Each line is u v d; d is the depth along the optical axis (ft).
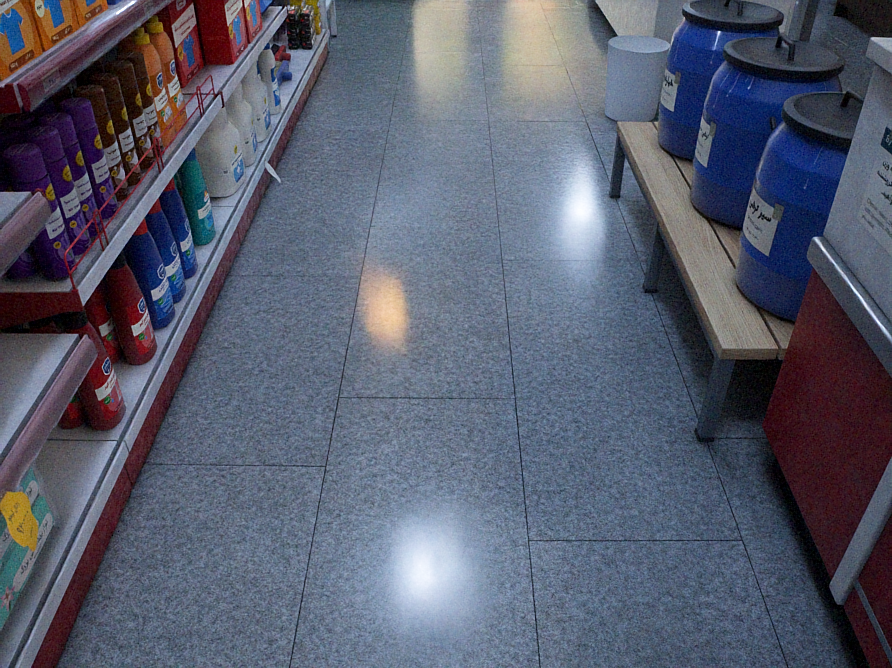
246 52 7.879
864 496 3.845
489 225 8.166
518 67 12.584
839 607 4.416
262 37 8.334
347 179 9.083
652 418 5.739
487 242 7.873
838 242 4.134
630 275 7.366
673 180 7.088
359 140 10.050
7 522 3.398
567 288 7.177
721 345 5.048
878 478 3.717
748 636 4.272
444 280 7.285
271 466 5.334
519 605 4.445
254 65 8.535
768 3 10.410
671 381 6.087
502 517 4.976
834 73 5.591
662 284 7.239
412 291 7.130
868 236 3.826
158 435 5.578
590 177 9.147
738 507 5.040
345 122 10.569
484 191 8.827
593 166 9.404
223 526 4.905
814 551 4.653
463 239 7.922
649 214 8.385
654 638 4.269
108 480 4.627
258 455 5.420
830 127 4.612
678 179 7.106
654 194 6.848
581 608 4.428
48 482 4.578
